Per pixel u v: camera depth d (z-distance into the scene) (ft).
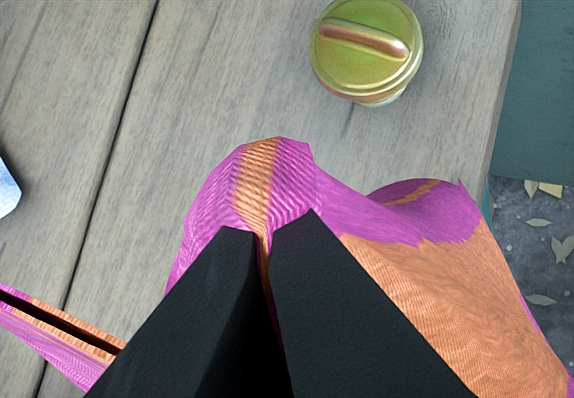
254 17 1.833
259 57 1.809
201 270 0.282
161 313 0.266
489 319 0.423
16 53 1.906
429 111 1.720
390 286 0.354
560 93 3.340
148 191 1.776
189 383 0.232
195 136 1.789
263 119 1.773
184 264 0.372
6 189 1.771
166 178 1.777
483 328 0.408
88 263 1.759
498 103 1.754
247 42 1.821
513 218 4.488
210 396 0.236
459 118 1.706
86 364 0.492
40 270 1.773
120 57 1.862
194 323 0.256
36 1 1.930
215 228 0.307
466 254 0.642
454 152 1.691
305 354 0.230
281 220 0.294
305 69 1.785
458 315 0.388
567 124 3.561
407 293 0.360
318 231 0.284
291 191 0.299
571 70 3.167
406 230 0.453
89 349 0.368
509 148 3.903
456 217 0.872
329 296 0.250
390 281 0.353
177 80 1.827
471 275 0.514
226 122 1.785
